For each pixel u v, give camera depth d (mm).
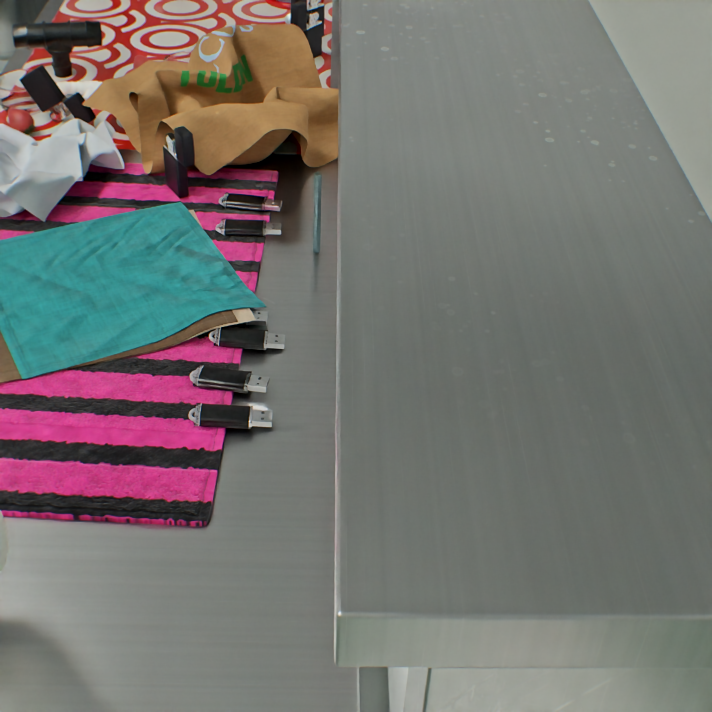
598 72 595
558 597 292
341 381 363
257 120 878
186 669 527
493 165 497
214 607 559
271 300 788
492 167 496
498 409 355
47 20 1226
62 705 507
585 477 331
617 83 584
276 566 584
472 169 493
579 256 436
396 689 512
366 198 466
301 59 1033
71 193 896
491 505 319
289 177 943
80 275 791
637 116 550
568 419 353
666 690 324
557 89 573
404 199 467
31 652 530
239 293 778
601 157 510
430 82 572
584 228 454
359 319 393
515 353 381
